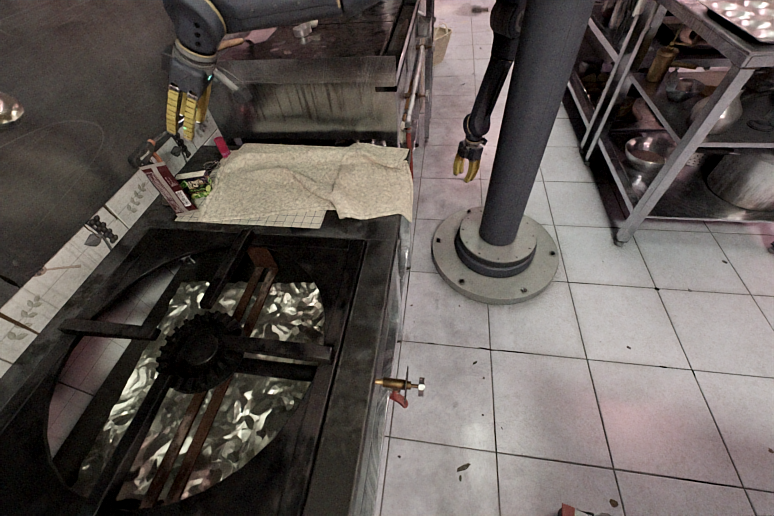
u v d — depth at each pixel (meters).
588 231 1.544
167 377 0.589
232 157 1.043
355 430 0.539
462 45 3.089
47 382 0.633
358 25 1.214
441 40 2.663
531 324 1.271
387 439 1.059
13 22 0.647
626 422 1.039
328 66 0.926
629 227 1.379
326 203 0.894
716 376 1.104
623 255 1.443
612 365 1.152
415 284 1.429
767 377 1.091
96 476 0.662
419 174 1.911
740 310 1.244
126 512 0.491
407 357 1.226
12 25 0.645
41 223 0.713
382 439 0.910
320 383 0.589
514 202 1.165
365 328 0.654
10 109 0.586
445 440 1.045
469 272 1.390
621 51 1.522
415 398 1.132
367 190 0.916
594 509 0.912
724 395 1.066
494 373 1.165
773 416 1.019
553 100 0.889
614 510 0.907
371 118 1.029
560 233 1.549
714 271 1.358
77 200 0.781
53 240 0.737
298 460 0.516
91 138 0.803
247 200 0.928
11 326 0.675
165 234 0.867
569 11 0.731
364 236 0.813
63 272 0.764
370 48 1.060
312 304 0.880
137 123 0.922
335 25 1.234
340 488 0.491
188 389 0.626
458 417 1.084
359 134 1.078
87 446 0.703
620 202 1.647
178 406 0.737
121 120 0.875
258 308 0.847
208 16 0.516
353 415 0.553
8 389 0.630
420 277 1.450
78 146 0.776
